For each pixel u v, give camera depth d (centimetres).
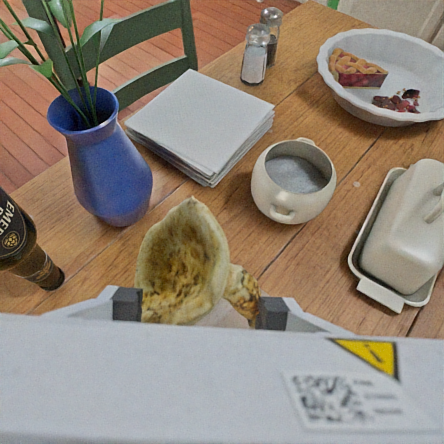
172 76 80.7
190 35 74.8
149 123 43.2
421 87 52.6
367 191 41.7
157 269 14.1
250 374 6.3
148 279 14.2
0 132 150.4
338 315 33.3
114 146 28.4
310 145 36.7
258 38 45.2
